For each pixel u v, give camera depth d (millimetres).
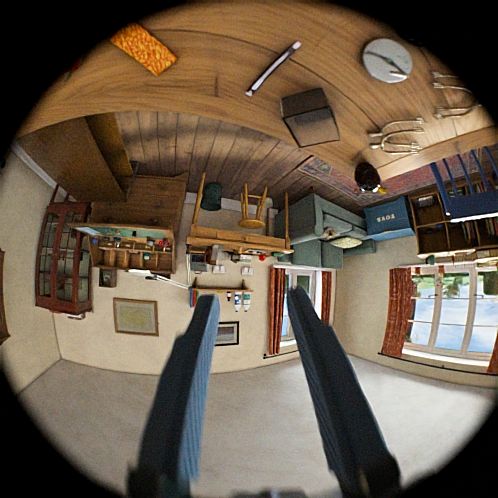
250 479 383
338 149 299
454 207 238
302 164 1283
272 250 1714
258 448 687
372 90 115
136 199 1189
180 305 1761
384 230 1691
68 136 231
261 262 2250
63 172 427
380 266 2073
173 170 1348
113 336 1336
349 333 2444
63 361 821
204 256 1548
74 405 411
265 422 1002
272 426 947
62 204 842
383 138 204
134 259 1528
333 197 1835
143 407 884
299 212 1785
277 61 103
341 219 1801
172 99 164
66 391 477
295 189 1764
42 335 610
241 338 2052
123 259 1465
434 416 406
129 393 992
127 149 881
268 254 2002
